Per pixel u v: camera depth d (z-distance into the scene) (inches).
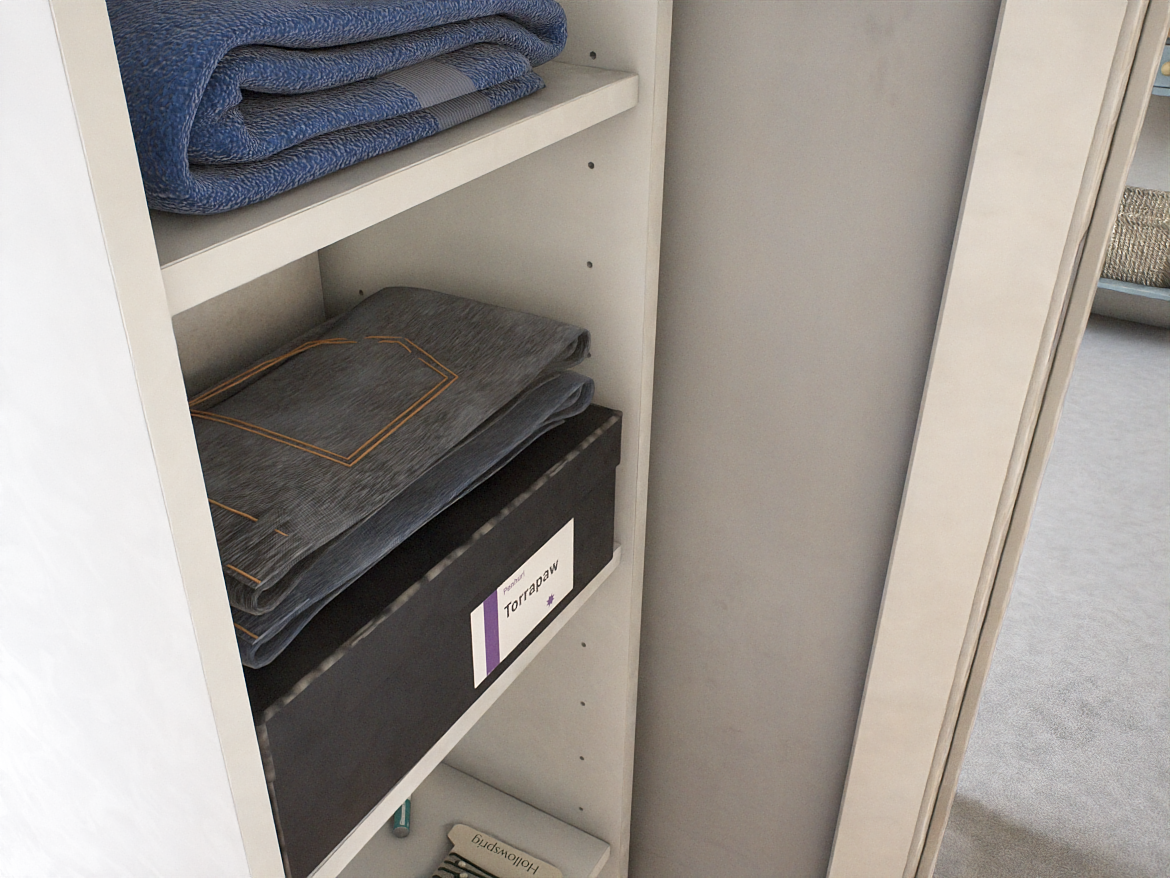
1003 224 22.38
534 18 21.83
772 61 23.89
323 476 20.91
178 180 14.64
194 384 28.93
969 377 24.24
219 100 15.43
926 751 30.05
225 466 20.92
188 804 18.74
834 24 22.87
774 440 28.36
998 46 20.89
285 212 15.90
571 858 36.95
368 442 21.99
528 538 25.02
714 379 28.45
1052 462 91.21
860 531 28.28
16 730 21.32
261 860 18.91
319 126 16.69
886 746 30.36
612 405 28.66
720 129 25.22
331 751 20.68
